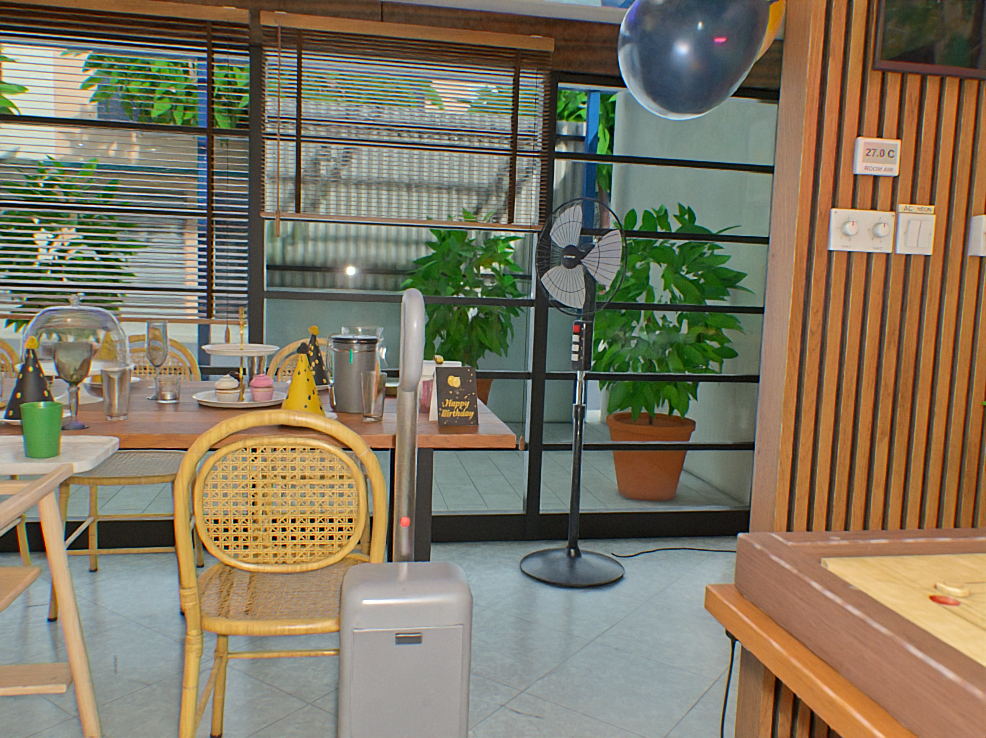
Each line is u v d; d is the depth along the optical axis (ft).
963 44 5.445
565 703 7.086
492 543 11.311
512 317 20.685
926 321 5.842
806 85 5.477
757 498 6.023
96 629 8.185
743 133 14.146
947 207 5.826
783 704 5.970
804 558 2.928
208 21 9.701
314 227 19.848
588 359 10.054
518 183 20.602
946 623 2.557
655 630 8.655
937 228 5.778
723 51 5.202
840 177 5.605
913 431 5.935
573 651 8.091
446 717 4.019
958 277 5.851
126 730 6.424
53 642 7.870
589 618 8.902
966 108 5.718
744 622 2.952
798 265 5.603
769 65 11.218
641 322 18.883
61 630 8.134
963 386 5.955
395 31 10.085
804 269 5.614
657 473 13.700
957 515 6.105
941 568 3.072
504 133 20.215
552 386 21.070
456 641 3.979
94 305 9.848
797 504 5.814
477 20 10.449
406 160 20.020
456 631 3.973
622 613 9.070
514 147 10.515
